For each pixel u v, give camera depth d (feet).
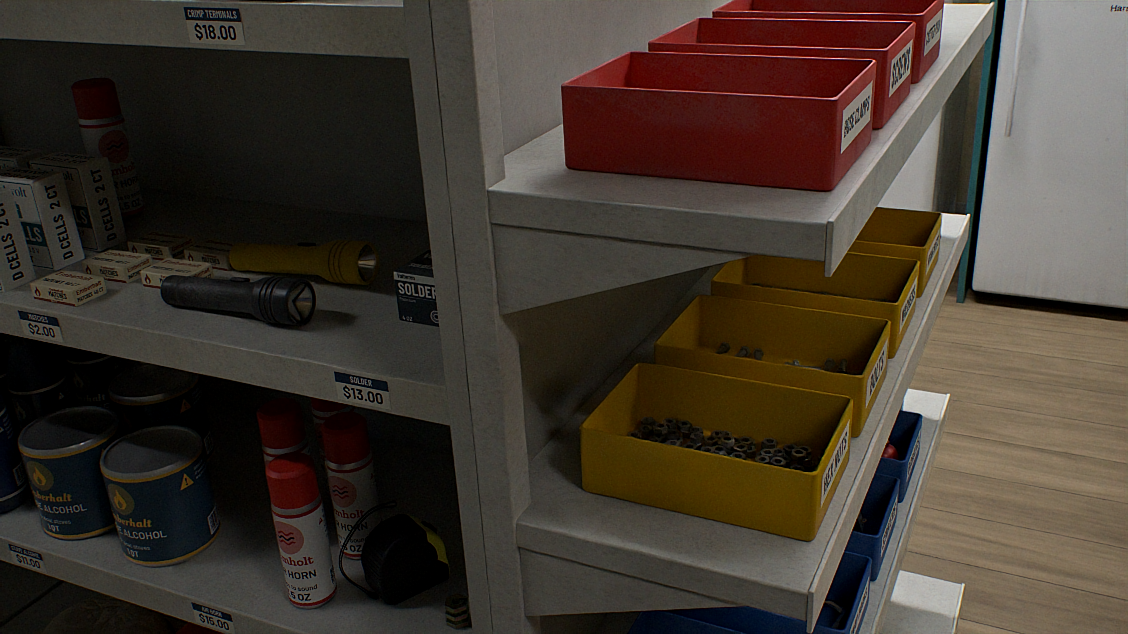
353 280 3.495
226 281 3.342
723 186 2.298
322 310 3.374
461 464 2.724
